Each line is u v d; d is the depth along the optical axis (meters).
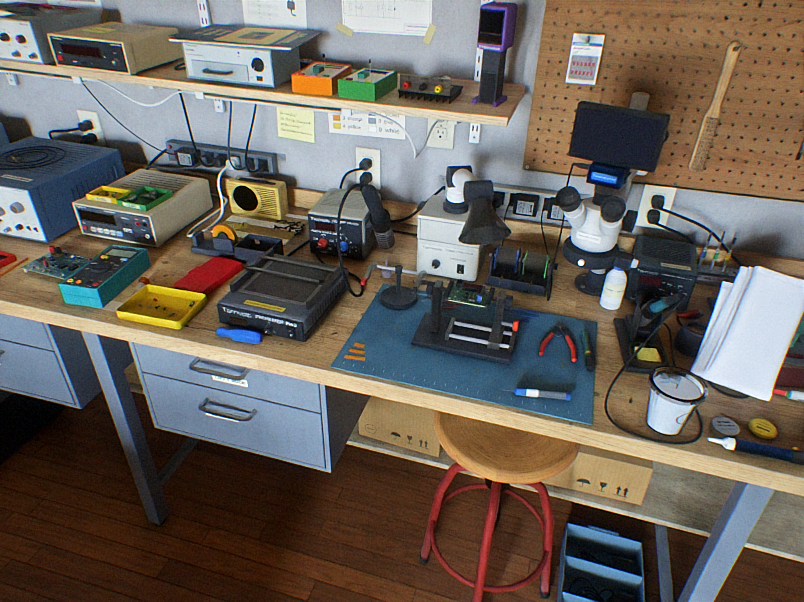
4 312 1.313
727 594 1.591
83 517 1.743
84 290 1.259
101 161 1.619
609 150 0.925
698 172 1.355
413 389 1.081
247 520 1.740
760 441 0.996
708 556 1.147
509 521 1.755
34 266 1.392
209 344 1.180
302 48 1.498
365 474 1.887
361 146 1.593
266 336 1.206
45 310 1.269
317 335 1.212
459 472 1.902
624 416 1.036
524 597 1.565
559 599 1.508
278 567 1.620
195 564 1.625
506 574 1.617
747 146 1.299
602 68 1.299
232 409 1.322
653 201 1.406
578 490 1.655
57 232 1.521
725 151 1.317
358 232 1.421
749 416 1.044
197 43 1.268
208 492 1.820
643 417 1.035
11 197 1.451
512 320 1.268
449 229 1.333
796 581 1.629
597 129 0.920
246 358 1.166
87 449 1.956
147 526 1.720
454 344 1.170
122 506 1.775
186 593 1.558
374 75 1.277
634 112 0.882
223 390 1.301
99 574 1.599
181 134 1.742
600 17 1.250
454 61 1.407
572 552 1.674
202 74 1.309
